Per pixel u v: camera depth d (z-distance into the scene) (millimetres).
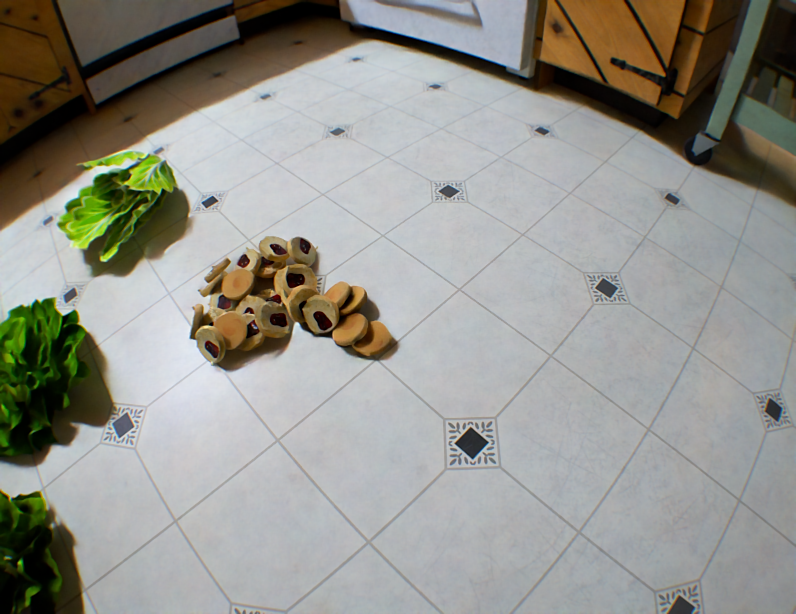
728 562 361
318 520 444
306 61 1264
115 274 701
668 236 701
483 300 629
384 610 379
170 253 725
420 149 885
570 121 959
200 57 1404
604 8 752
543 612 365
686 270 649
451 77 1125
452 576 399
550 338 582
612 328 586
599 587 374
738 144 928
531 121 957
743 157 886
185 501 454
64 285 692
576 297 624
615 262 665
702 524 398
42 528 373
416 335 596
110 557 401
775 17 1088
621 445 476
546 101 1027
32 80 943
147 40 1153
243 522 441
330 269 680
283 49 1367
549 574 391
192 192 838
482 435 501
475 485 463
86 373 524
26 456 476
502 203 765
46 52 928
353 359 576
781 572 333
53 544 401
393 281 659
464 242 705
